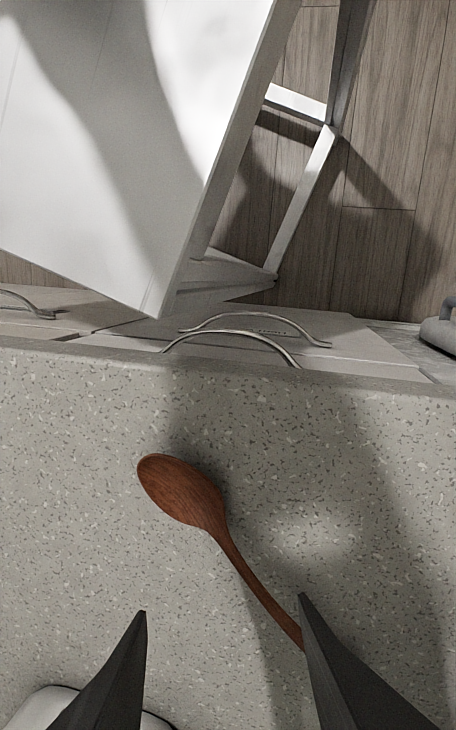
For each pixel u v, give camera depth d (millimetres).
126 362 221
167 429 223
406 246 1003
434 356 542
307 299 1080
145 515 240
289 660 245
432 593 217
